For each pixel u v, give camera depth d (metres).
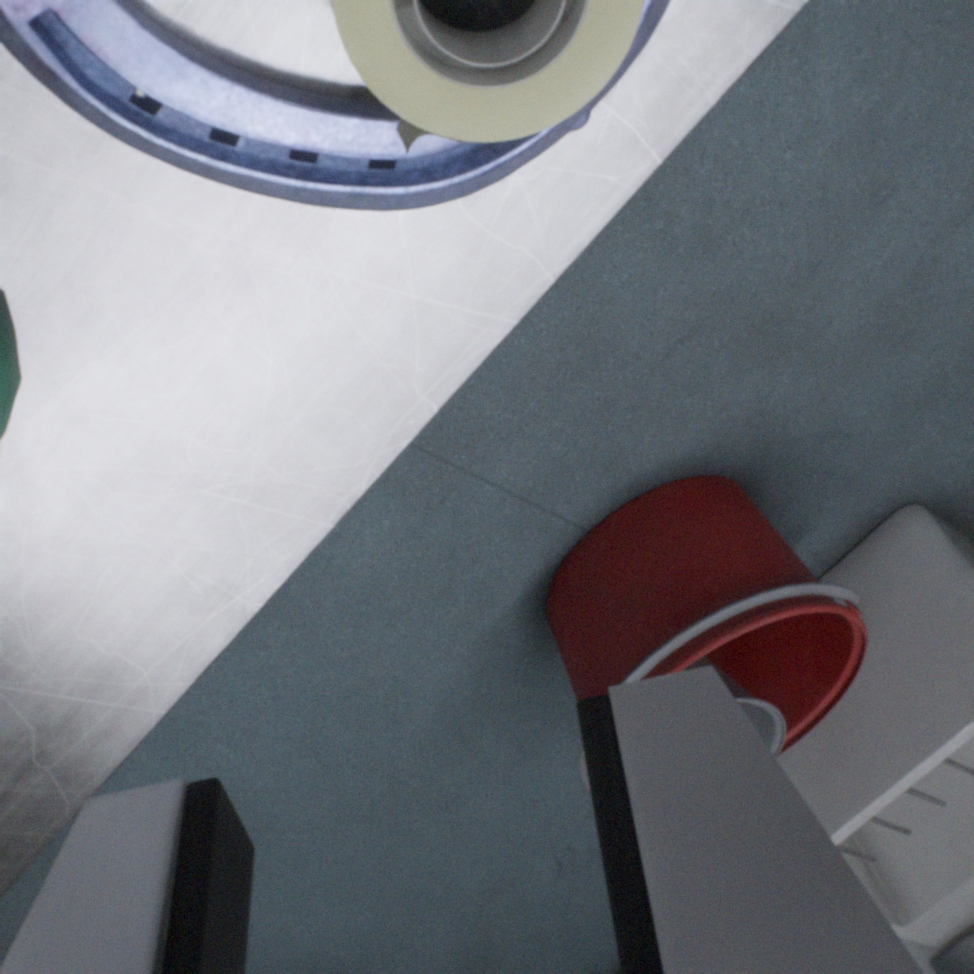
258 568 0.353
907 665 1.820
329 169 0.280
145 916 0.073
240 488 0.334
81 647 0.353
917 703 1.790
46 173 0.266
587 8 0.245
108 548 0.333
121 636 0.354
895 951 0.061
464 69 0.258
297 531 0.349
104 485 0.320
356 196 0.281
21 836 0.395
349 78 0.272
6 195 0.266
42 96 0.256
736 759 0.072
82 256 0.280
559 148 0.298
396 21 0.243
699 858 0.068
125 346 0.297
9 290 0.280
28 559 0.328
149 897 0.074
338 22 0.242
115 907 0.074
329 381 0.320
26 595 0.335
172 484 0.326
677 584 1.623
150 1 0.250
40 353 0.292
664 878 0.067
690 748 0.074
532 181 0.301
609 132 0.299
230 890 0.078
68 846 0.078
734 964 0.062
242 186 0.273
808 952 0.062
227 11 0.256
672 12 0.284
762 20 0.292
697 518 1.683
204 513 0.335
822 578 1.965
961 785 2.095
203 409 0.315
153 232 0.281
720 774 0.072
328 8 0.261
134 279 0.287
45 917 0.074
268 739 1.834
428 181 0.284
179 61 0.251
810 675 1.729
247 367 0.311
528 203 0.304
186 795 0.080
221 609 0.359
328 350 0.314
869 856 1.908
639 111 0.298
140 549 0.337
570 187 0.305
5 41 0.241
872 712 1.833
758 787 0.070
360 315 0.311
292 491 0.339
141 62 0.249
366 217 0.294
